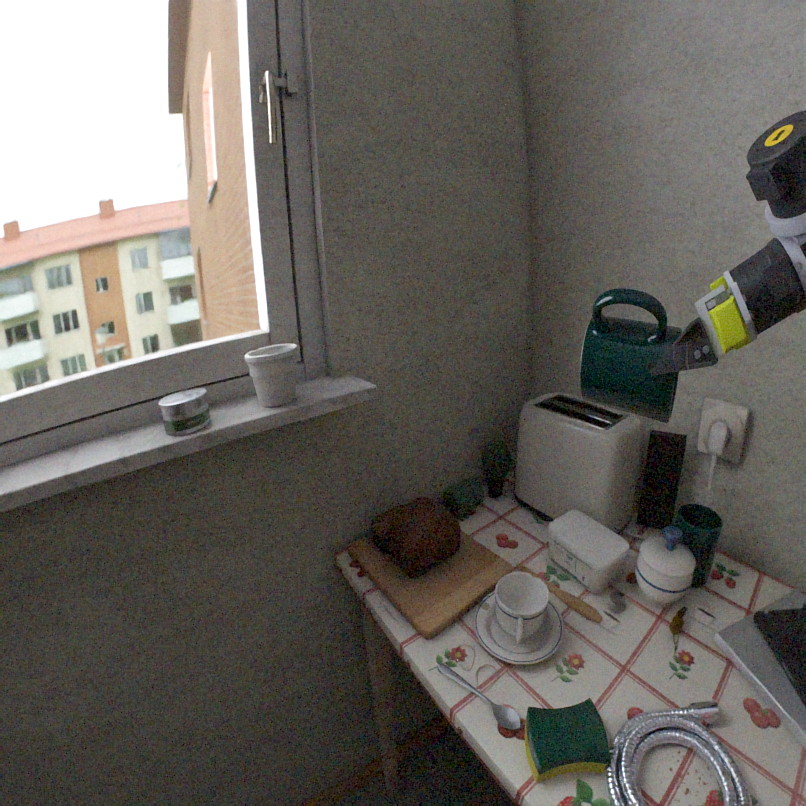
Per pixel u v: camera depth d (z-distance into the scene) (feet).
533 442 2.369
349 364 2.202
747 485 1.650
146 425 1.726
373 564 2.133
